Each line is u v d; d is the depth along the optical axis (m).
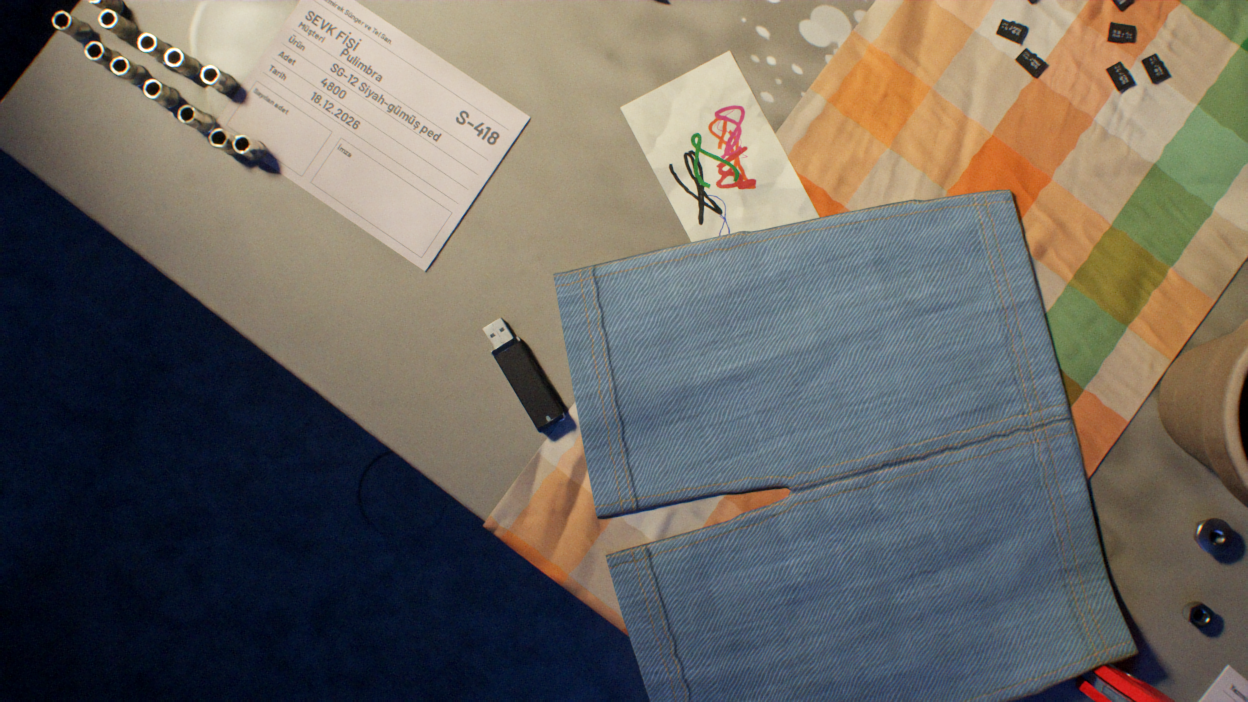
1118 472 0.488
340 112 0.495
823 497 0.483
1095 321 0.490
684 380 0.486
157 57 0.488
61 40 0.498
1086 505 0.483
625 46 0.497
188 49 0.497
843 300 0.487
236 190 0.495
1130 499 0.487
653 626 0.478
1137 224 0.491
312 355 0.491
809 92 0.494
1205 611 0.477
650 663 0.480
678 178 0.493
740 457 0.484
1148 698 0.423
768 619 0.481
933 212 0.489
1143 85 0.494
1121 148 0.493
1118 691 0.438
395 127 0.494
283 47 0.496
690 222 0.492
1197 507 0.487
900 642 0.481
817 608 0.481
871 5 0.497
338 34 0.496
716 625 0.480
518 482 0.487
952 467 0.484
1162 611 0.485
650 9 0.497
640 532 0.486
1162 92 0.494
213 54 0.497
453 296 0.492
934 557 0.482
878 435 0.484
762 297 0.488
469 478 0.489
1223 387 0.396
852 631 0.481
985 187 0.492
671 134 0.494
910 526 0.483
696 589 0.481
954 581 0.482
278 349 0.491
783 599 0.481
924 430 0.484
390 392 0.490
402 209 0.493
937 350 0.486
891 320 0.487
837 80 0.495
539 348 0.491
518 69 0.496
